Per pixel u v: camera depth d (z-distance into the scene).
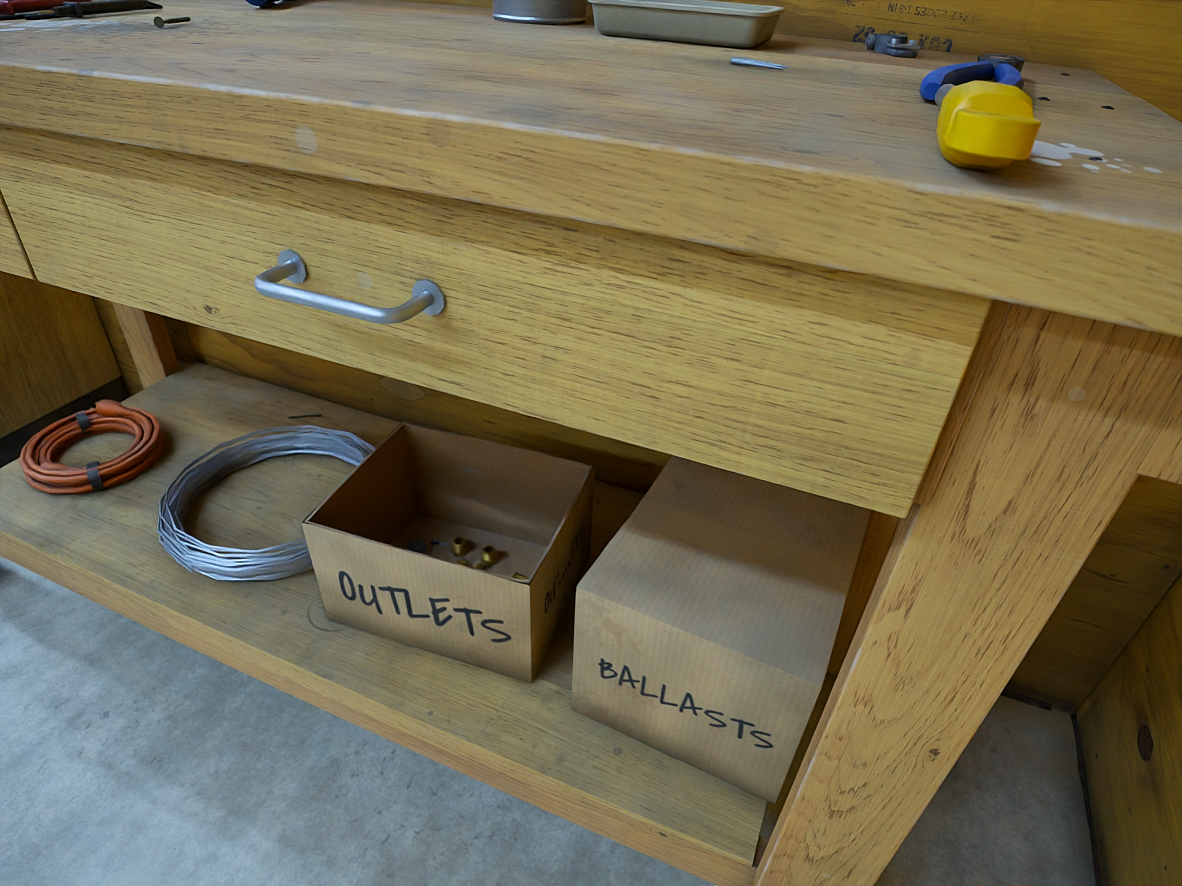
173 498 1.082
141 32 0.528
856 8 0.731
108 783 0.944
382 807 0.943
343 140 0.335
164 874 0.855
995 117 0.239
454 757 0.852
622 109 0.337
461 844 0.909
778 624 0.701
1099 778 0.976
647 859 0.906
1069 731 1.086
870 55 0.631
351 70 0.401
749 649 0.673
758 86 0.424
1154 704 0.894
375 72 0.398
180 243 0.460
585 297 0.364
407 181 0.334
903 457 0.343
